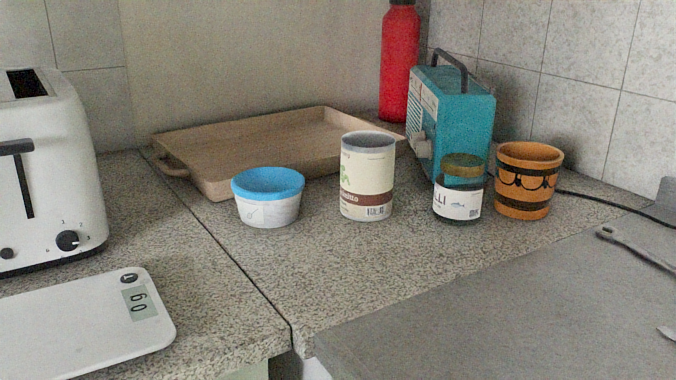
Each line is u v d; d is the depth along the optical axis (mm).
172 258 665
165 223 749
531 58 971
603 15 844
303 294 599
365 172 729
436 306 582
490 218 774
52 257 626
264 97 1135
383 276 634
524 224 759
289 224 750
